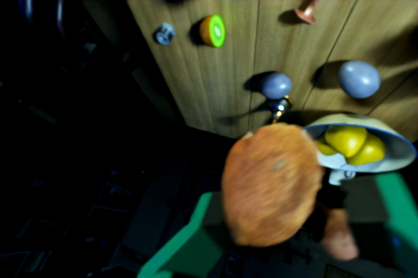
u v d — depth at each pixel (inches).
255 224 2.22
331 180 28.73
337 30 13.84
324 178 119.66
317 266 143.92
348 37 14.00
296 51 16.34
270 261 148.38
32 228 81.16
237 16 15.41
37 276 80.26
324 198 147.15
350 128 18.61
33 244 77.42
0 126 64.42
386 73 15.38
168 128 135.86
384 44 13.61
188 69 23.10
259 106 24.75
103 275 131.13
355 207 2.23
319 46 15.30
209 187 174.55
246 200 2.36
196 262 3.03
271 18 14.66
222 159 156.40
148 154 116.22
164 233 154.12
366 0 11.81
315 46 15.41
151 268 2.75
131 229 150.54
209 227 3.03
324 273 141.89
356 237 2.25
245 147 2.67
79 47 65.63
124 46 25.78
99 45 71.61
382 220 2.01
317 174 2.05
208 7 15.57
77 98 73.46
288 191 2.06
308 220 2.74
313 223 2.73
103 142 81.29
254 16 14.96
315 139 24.97
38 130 59.18
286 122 25.83
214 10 15.62
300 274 143.27
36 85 70.86
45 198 85.04
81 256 114.35
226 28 16.67
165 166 166.80
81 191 86.16
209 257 3.16
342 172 26.98
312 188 2.01
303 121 24.40
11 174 62.45
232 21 15.92
